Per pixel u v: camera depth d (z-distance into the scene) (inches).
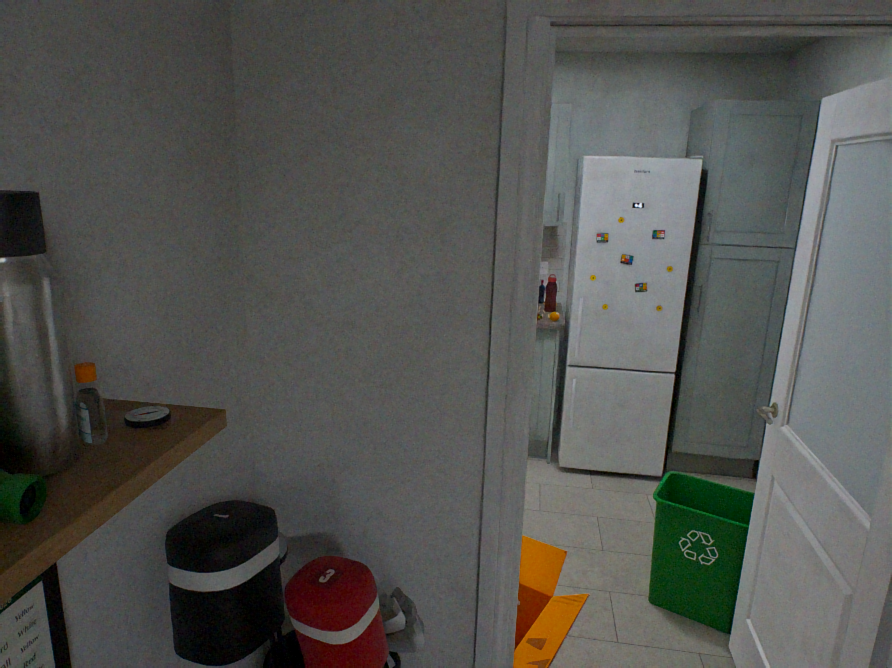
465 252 45.92
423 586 53.53
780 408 78.31
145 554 38.51
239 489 50.80
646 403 137.05
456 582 52.93
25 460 23.50
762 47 135.56
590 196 128.24
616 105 148.60
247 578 37.29
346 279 47.85
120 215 34.14
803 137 123.64
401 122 44.35
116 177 33.61
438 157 44.55
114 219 33.68
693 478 102.70
